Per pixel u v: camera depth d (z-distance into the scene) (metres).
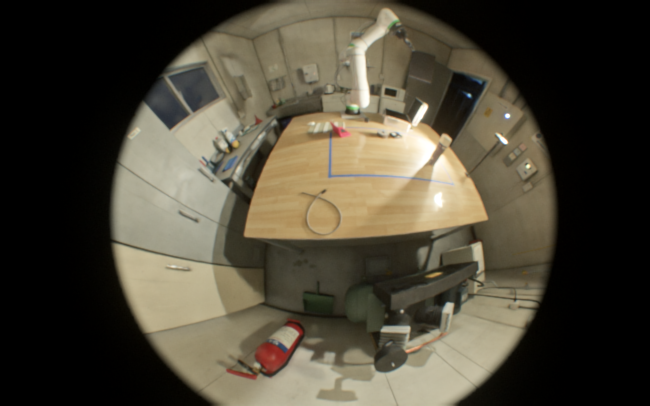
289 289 1.042
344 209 0.459
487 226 0.707
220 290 0.449
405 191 0.474
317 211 0.463
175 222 0.213
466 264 0.350
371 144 0.615
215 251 0.505
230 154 0.736
